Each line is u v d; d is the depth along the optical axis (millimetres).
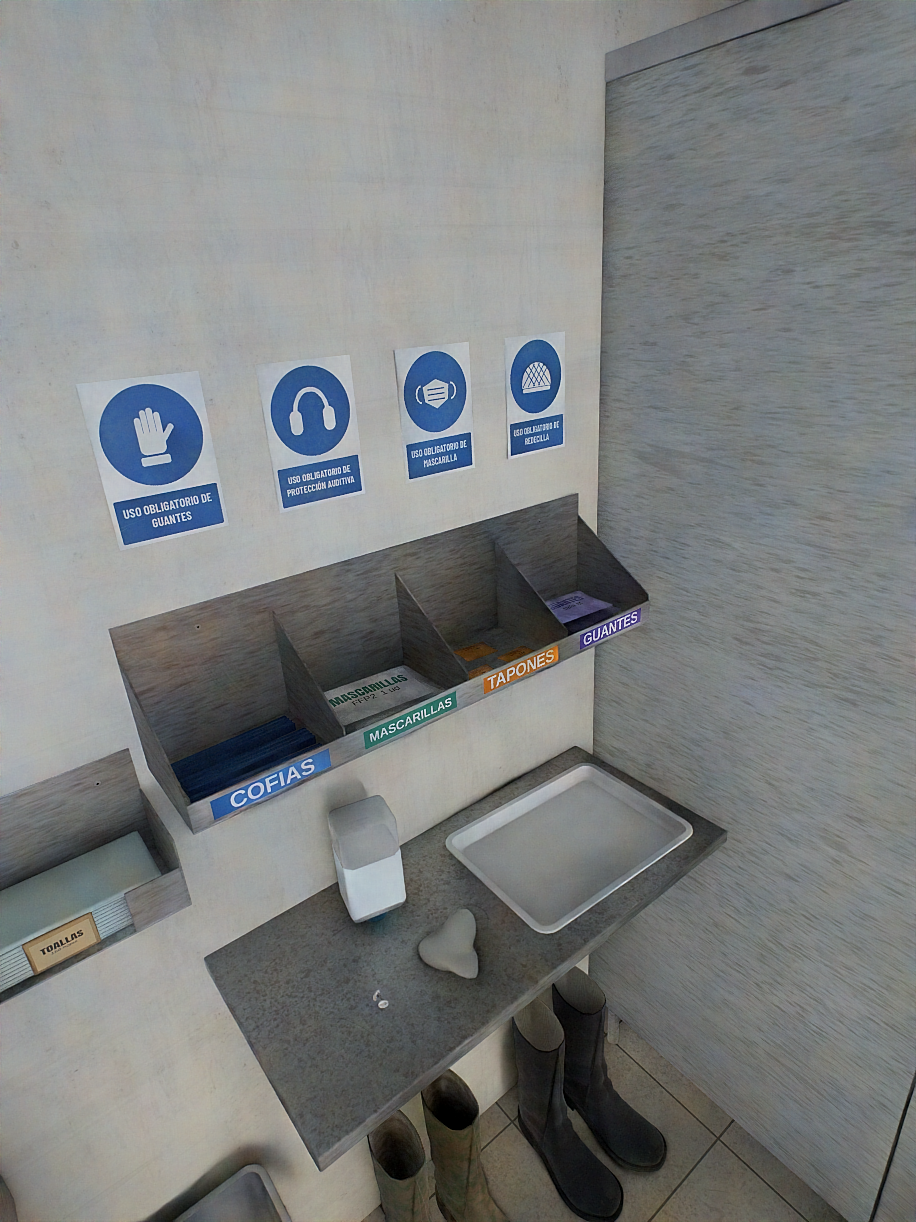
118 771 894
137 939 983
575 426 1229
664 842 1218
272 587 954
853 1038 1223
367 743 917
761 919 1306
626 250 1114
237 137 777
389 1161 1411
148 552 844
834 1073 1279
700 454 1118
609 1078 1754
